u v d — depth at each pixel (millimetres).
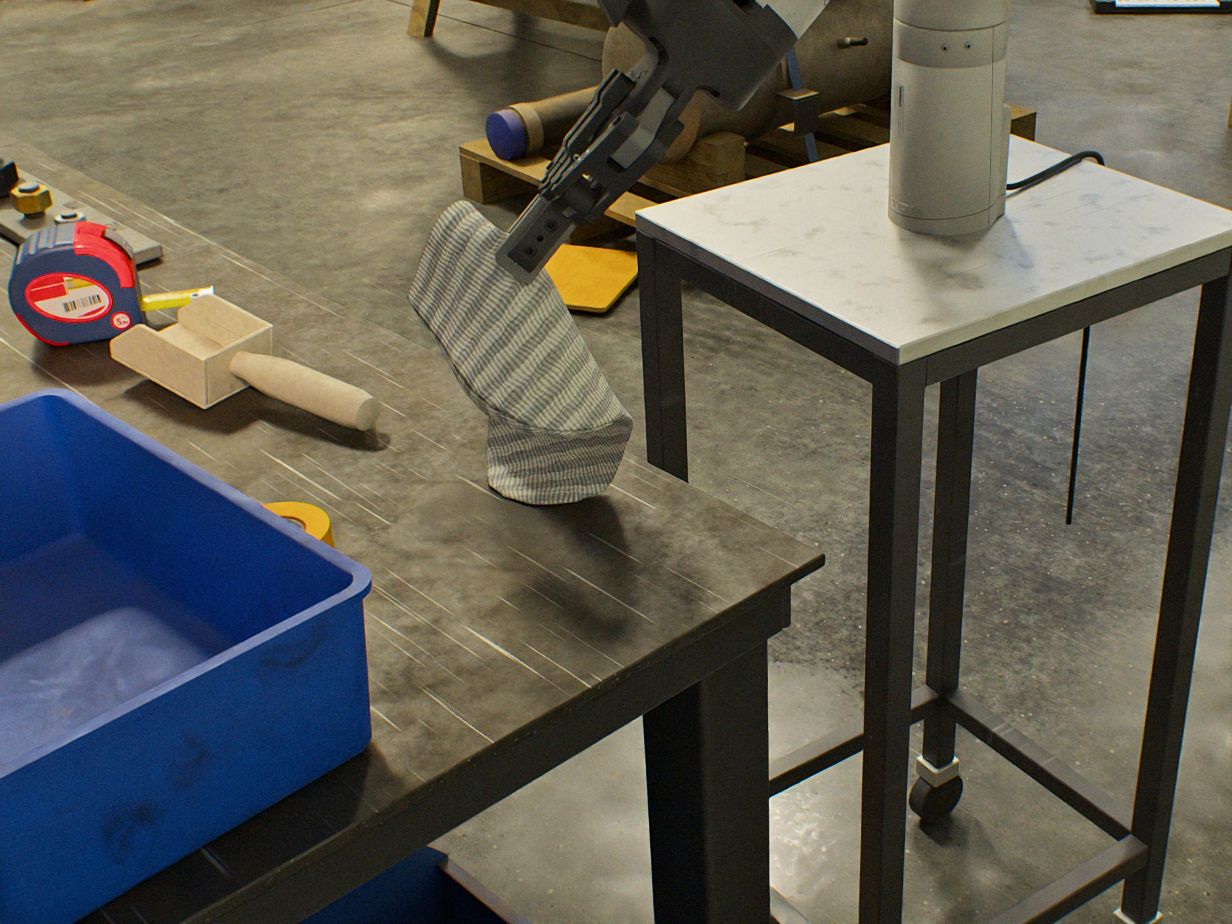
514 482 882
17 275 1021
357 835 657
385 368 1017
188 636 762
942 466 1784
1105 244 1332
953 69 1288
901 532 1252
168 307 1067
